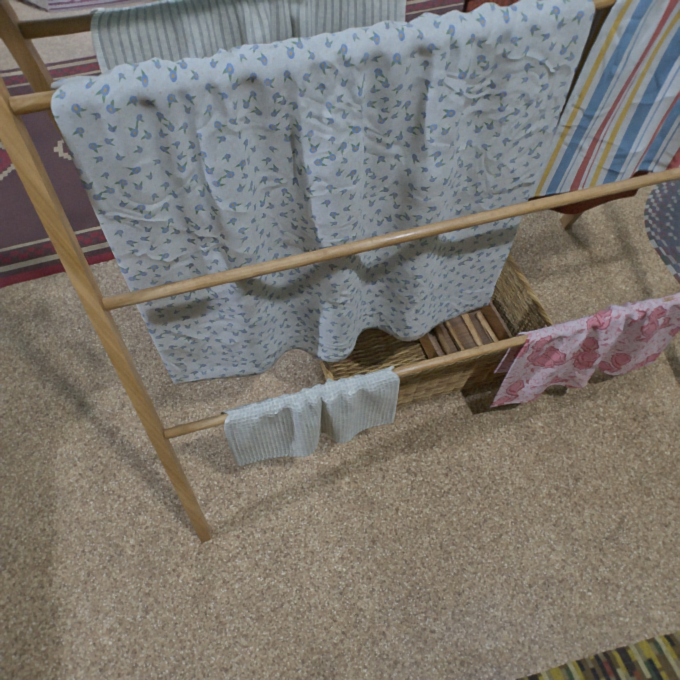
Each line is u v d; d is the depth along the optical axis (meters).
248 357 0.941
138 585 1.033
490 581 1.033
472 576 1.038
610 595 1.019
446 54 0.589
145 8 0.598
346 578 1.038
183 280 0.699
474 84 0.637
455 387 1.203
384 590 1.026
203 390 1.243
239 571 1.045
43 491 1.126
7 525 1.092
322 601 1.017
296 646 0.980
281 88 0.571
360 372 1.256
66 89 0.518
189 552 1.063
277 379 1.257
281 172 0.673
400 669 0.960
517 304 1.361
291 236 0.770
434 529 1.083
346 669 0.961
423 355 1.280
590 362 1.057
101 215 0.637
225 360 0.949
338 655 0.972
